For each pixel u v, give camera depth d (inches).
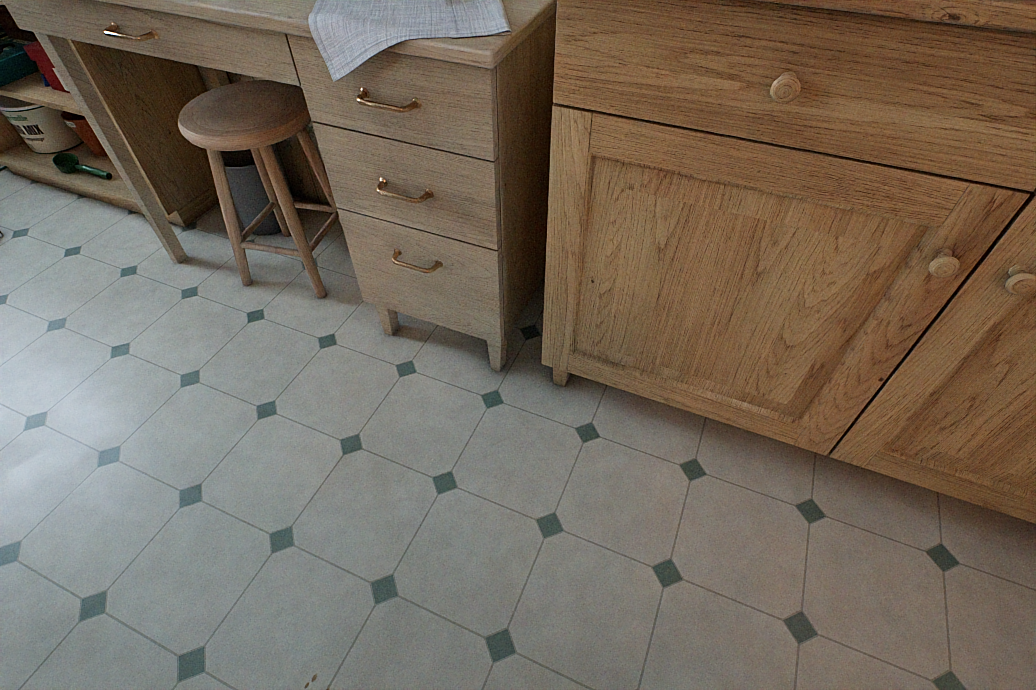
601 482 44.84
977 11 20.95
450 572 40.21
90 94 49.81
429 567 40.46
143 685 35.65
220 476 45.53
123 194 67.55
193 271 62.69
